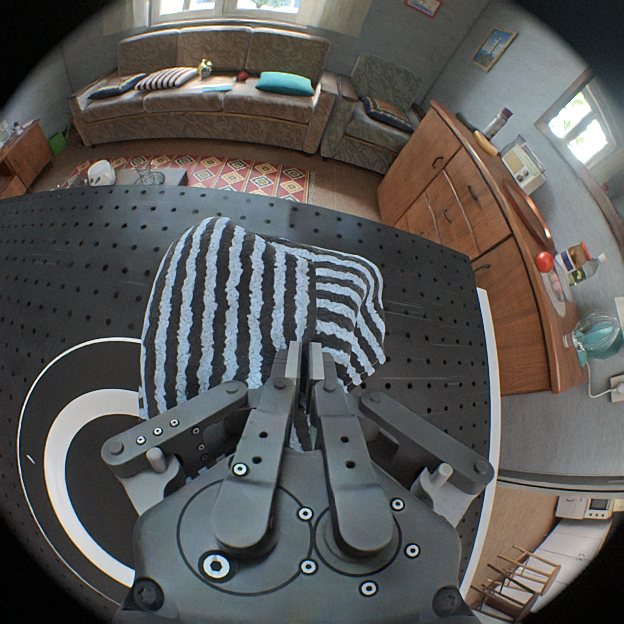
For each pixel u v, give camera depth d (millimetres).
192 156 1279
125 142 1191
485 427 213
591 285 439
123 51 633
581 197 430
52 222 150
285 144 1408
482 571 793
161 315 132
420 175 958
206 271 142
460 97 989
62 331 131
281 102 1085
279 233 219
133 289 164
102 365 124
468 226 679
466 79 874
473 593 690
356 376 189
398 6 604
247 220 215
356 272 174
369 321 201
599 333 328
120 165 1111
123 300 159
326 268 175
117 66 778
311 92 1090
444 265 273
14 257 121
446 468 53
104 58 647
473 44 658
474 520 169
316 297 156
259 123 1229
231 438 82
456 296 260
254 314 147
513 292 500
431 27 711
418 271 253
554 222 585
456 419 206
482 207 608
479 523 169
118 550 79
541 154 567
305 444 130
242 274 147
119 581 59
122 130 1032
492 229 573
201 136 1272
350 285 165
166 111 1021
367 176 1648
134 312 159
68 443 100
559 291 421
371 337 198
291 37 905
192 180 1211
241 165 1347
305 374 126
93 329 143
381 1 591
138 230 181
